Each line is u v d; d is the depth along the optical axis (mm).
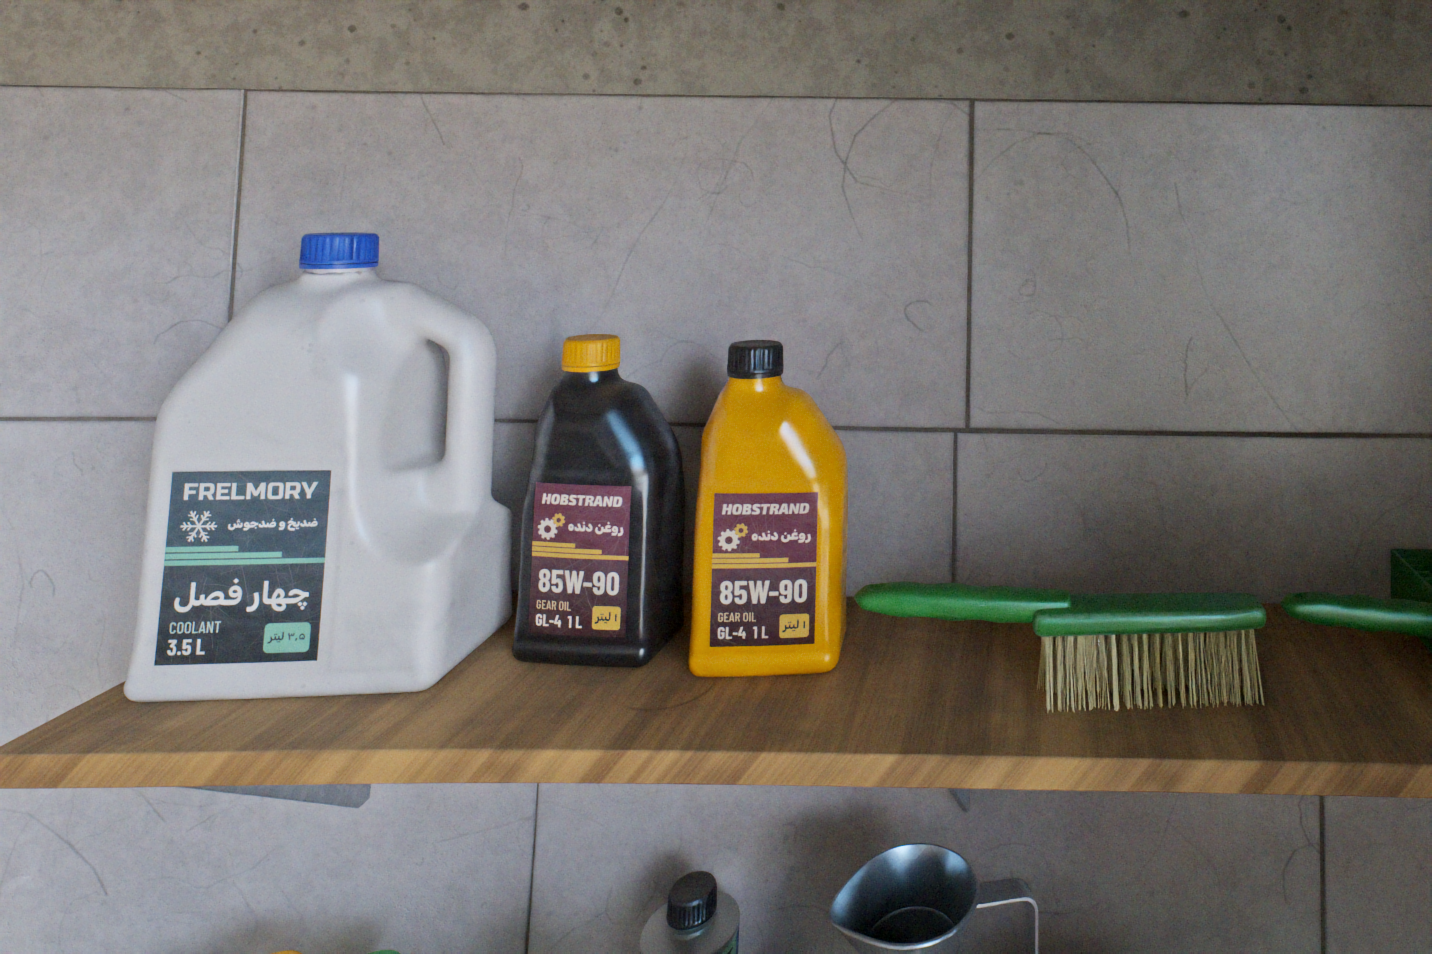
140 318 788
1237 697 605
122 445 782
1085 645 637
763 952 755
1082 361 782
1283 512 774
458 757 545
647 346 784
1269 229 787
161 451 603
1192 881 757
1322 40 796
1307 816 759
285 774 545
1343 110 793
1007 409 780
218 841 763
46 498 780
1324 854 758
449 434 648
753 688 616
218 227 792
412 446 662
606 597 638
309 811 764
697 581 630
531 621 642
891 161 792
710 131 794
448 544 623
